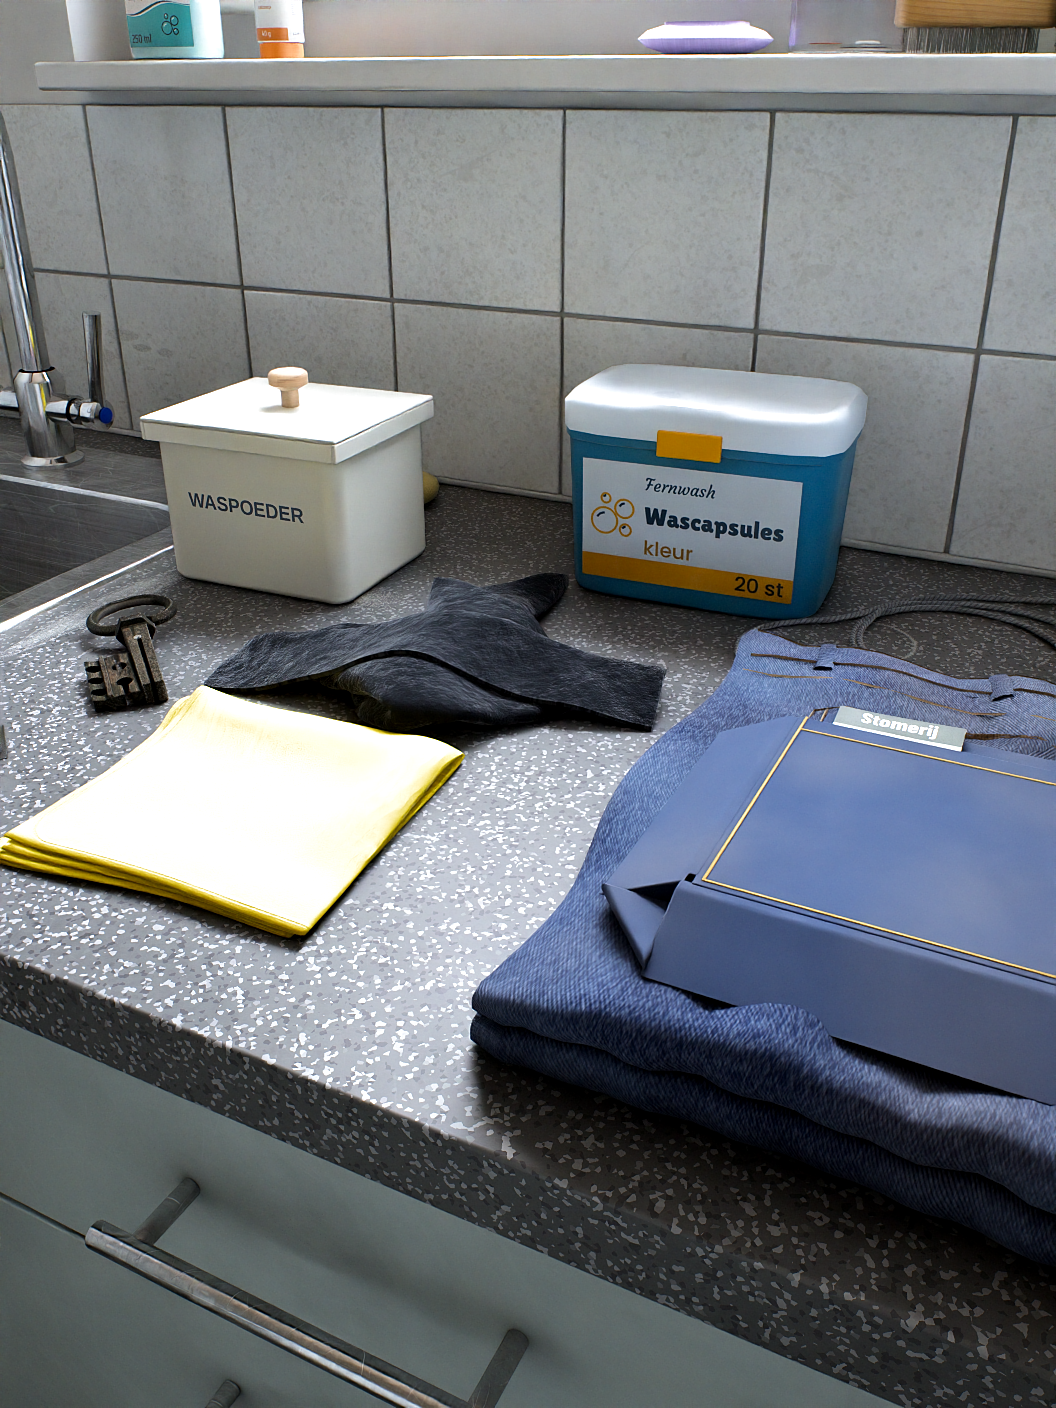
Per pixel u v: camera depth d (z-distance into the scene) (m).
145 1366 0.627
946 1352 0.336
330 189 0.964
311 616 0.780
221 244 1.032
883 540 0.879
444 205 0.926
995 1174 0.342
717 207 0.835
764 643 0.629
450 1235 0.457
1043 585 0.826
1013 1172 0.337
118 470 1.061
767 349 0.860
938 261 0.787
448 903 0.510
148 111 1.011
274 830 0.549
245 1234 0.525
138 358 1.126
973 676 0.702
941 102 0.756
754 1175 0.384
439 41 0.975
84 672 0.707
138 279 1.093
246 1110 0.445
